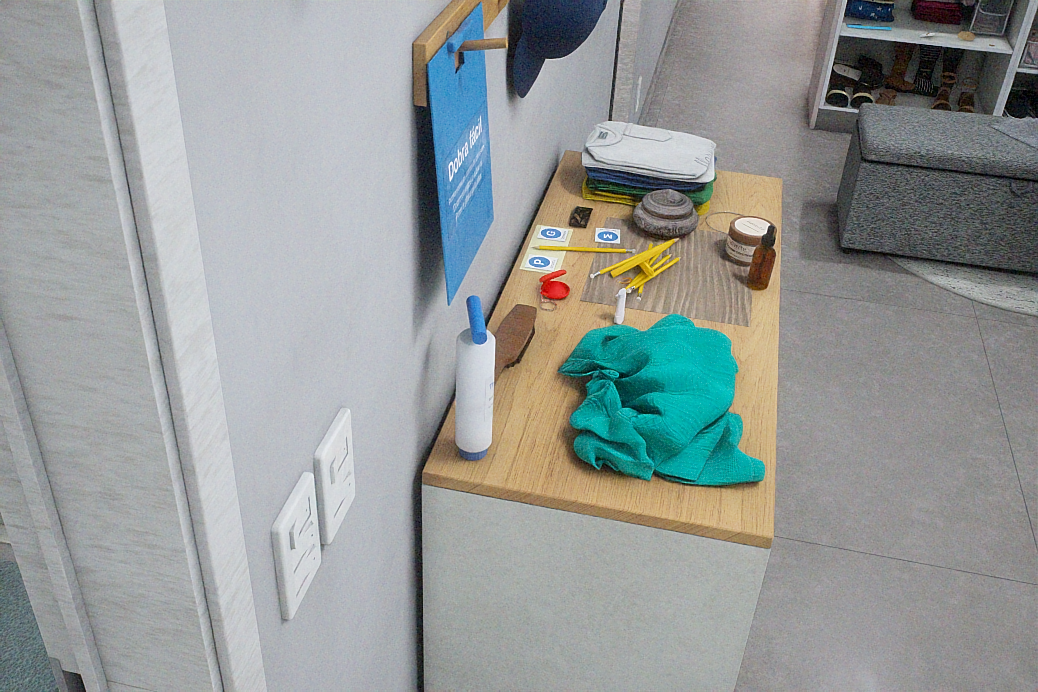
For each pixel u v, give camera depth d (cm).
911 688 220.3
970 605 240.0
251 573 88.2
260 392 83.8
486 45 118.0
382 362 117.2
